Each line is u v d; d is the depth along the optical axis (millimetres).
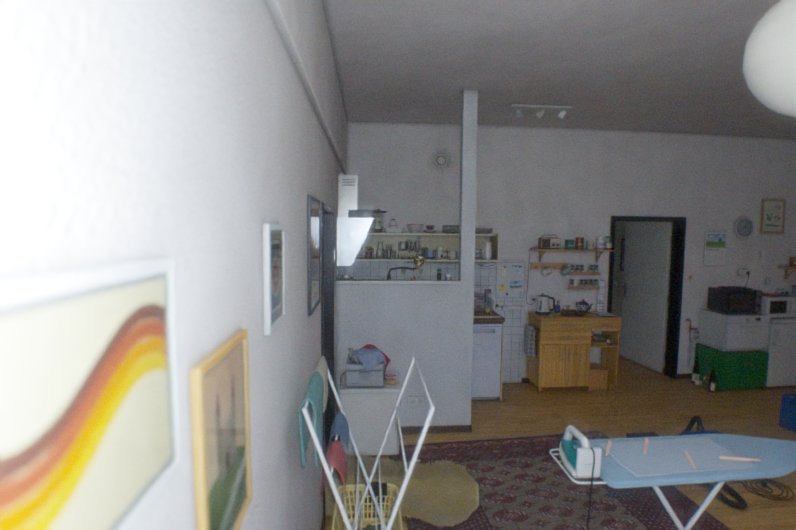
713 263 5681
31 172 369
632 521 2883
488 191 5424
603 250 5370
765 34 1397
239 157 997
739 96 3972
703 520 2872
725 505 3036
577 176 5485
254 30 1107
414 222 5392
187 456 705
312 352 2345
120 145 510
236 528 911
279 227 1372
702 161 5581
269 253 1235
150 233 586
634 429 4280
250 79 1079
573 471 1830
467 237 4119
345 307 4091
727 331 5216
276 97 1390
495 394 4995
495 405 4893
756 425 4320
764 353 5255
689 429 3877
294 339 1767
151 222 589
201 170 768
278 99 1421
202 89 765
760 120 4794
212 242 827
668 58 3153
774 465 1860
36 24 369
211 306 823
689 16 2511
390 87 3969
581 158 5472
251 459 1101
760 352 5272
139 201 556
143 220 567
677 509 3001
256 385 1158
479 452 3834
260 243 1201
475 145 4062
